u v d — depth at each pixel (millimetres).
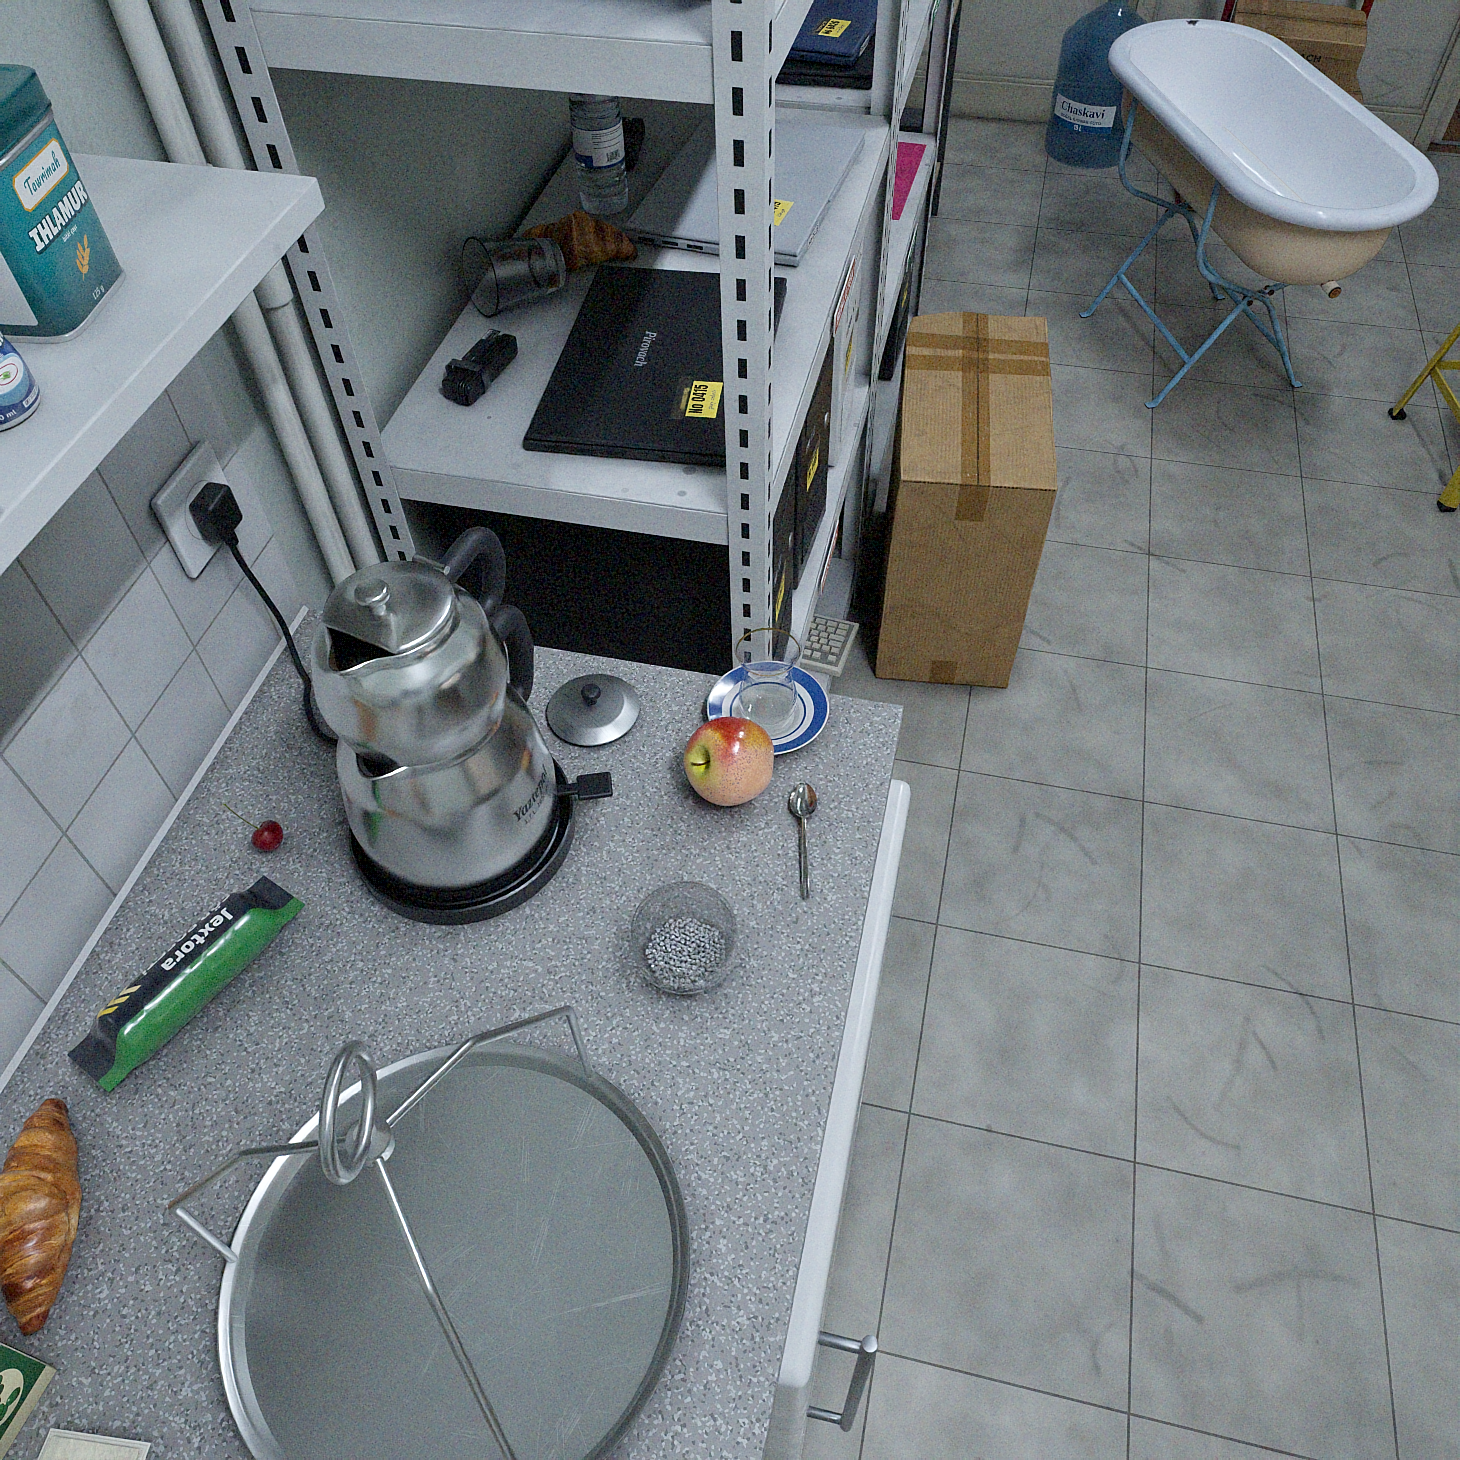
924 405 2081
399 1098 886
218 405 1026
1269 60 2763
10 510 574
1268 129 2792
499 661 868
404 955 966
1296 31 3087
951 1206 1711
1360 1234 1676
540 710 1126
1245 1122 1779
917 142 2611
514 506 1254
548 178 1681
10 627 839
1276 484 2688
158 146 916
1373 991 1907
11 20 767
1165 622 2426
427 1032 923
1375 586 2478
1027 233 3393
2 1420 739
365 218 1225
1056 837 2104
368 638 807
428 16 896
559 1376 768
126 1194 850
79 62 827
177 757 1051
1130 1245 1673
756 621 1300
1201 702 2292
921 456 1994
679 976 936
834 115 1740
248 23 918
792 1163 854
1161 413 2859
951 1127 1783
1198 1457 1511
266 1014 935
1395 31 3430
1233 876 2047
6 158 598
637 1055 908
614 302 1398
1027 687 2325
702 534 1222
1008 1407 1551
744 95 873
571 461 1251
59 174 639
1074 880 2048
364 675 806
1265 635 2398
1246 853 2075
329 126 1135
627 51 871
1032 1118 1789
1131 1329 1606
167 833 1046
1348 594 2466
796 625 1700
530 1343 780
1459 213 3413
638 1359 773
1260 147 2807
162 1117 885
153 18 839
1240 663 2352
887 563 2115
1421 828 2100
